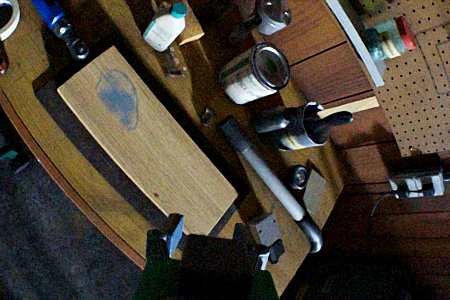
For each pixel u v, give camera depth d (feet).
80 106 1.459
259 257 0.647
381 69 1.669
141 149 1.635
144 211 1.650
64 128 1.446
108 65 1.577
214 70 2.086
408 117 1.873
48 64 1.427
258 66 1.783
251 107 2.228
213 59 2.095
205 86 2.024
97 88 1.527
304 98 2.602
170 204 1.685
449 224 2.231
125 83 1.627
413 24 1.380
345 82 2.193
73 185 1.447
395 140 2.206
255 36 2.374
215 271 0.355
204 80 2.026
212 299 0.333
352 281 3.659
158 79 1.832
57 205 3.750
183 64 1.950
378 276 3.375
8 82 1.266
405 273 3.192
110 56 1.589
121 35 1.717
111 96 1.568
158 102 1.732
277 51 1.907
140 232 1.626
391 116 1.989
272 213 2.044
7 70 1.263
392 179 2.351
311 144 2.030
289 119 1.919
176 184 1.725
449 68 1.365
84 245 3.881
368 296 3.211
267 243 1.989
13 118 1.276
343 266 4.045
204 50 2.062
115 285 4.023
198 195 1.795
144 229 1.643
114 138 1.552
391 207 2.754
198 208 1.782
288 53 2.381
